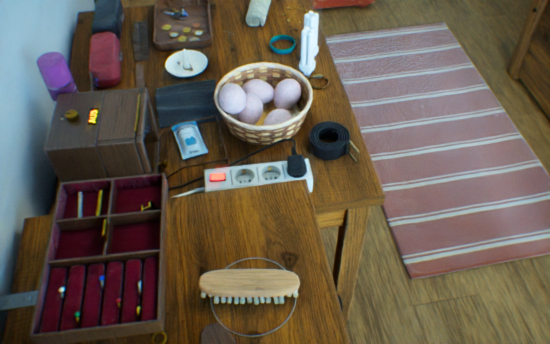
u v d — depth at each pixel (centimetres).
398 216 195.3
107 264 73.5
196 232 88.6
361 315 170.7
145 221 78.5
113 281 70.4
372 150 217.2
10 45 100.7
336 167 111.6
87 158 95.7
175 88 127.7
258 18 143.2
